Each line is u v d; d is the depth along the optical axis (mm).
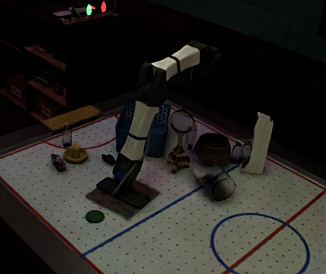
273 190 1748
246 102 2651
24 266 1468
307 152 2458
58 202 1597
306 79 2321
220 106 2805
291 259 1438
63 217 1533
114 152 1894
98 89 3238
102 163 1821
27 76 3420
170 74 1527
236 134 2052
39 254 1351
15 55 3843
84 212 1563
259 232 1539
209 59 1625
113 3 3205
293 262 1427
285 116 2488
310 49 2249
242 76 2611
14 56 3840
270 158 1941
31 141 1902
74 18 2866
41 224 1463
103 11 3016
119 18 3090
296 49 2306
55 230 1476
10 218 1474
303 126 2425
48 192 1640
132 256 1406
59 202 1597
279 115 2514
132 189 1648
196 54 1576
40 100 3484
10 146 1836
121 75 3341
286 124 2500
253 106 2624
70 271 1305
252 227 1559
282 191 1747
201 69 1655
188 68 1718
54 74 3391
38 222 1470
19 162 1783
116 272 1345
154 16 2958
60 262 1331
